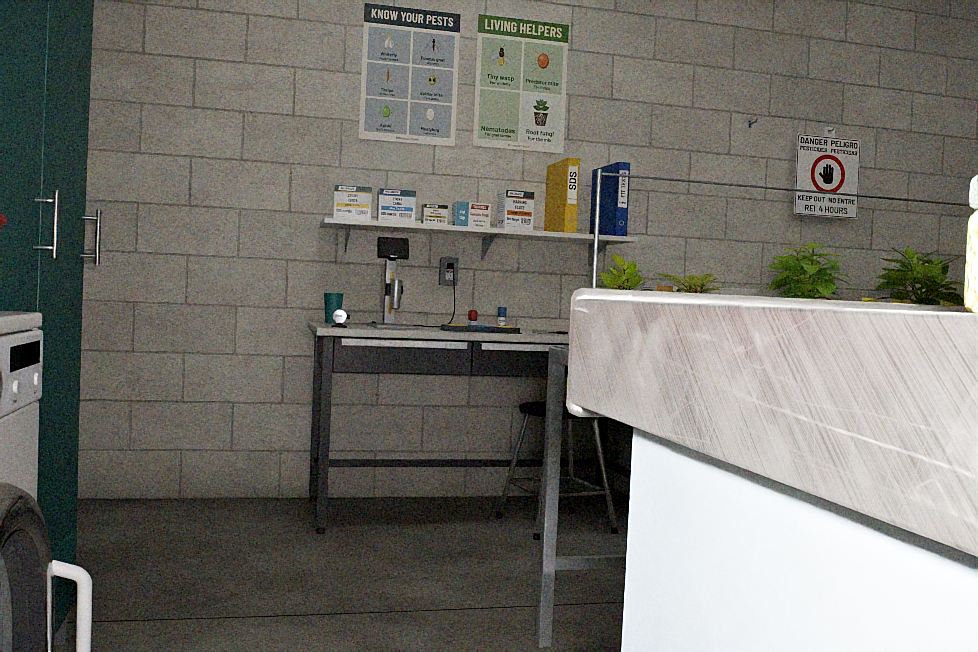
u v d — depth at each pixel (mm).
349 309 3894
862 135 4466
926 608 169
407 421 3974
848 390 179
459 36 3954
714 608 249
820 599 202
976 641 157
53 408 1906
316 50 3816
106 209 3642
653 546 289
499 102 4009
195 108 3709
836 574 197
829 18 4396
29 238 1662
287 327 3834
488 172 4016
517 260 4065
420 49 3916
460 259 4002
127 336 3681
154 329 3706
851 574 192
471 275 4017
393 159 3913
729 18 4267
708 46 4247
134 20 3637
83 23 2047
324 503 3312
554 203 3937
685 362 250
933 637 167
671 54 4203
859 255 4488
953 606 163
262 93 3770
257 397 3816
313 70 3817
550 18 4056
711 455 234
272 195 3797
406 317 3955
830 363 186
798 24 4356
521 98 4033
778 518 220
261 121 3774
